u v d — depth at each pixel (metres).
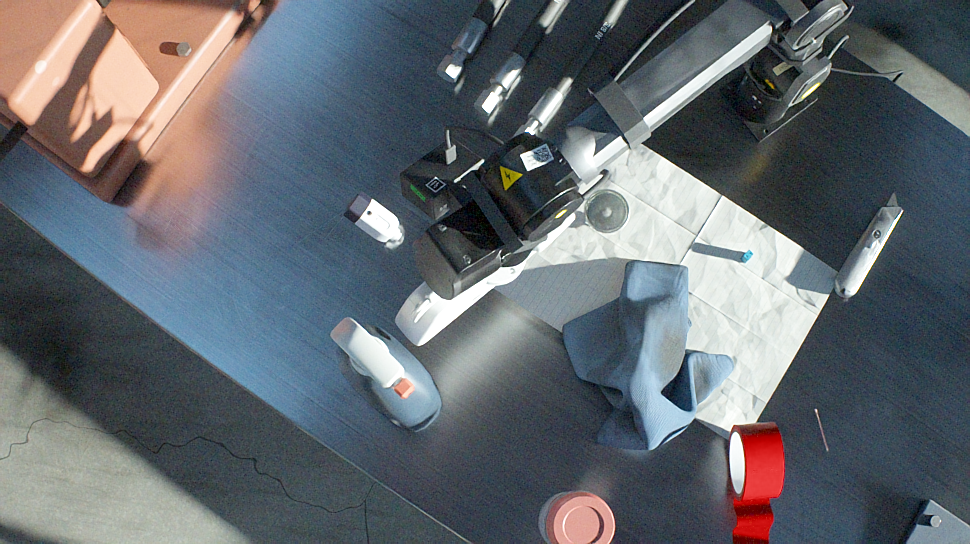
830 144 1.230
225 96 1.247
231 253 1.206
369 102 1.243
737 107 1.234
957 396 1.166
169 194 1.222
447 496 1.148
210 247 1.208
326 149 1.232
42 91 0.964
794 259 1.200
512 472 1.154
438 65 1.253
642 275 1.179
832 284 1.194
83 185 1.180
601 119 0.840
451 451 1.159
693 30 0.829
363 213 1.176
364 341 0.900
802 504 1.143
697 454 1.156
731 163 1.225
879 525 1.136
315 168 1.227
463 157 0.978
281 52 1.258
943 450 1.153
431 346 1.183
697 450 1.157
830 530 1.136
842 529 1.136
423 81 1.248
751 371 1.174
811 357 1.177
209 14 1.216
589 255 1.203
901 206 1.214
